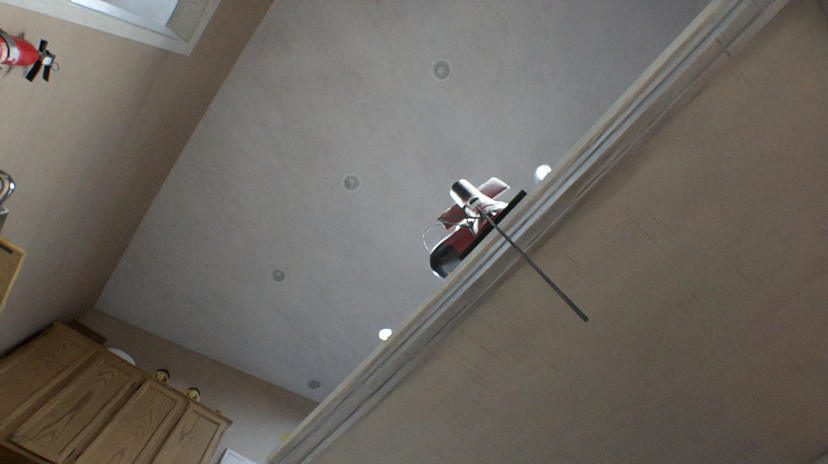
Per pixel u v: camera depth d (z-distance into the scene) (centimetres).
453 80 255.1
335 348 355.3
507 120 274.3
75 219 186.0
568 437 83.9
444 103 261.7
